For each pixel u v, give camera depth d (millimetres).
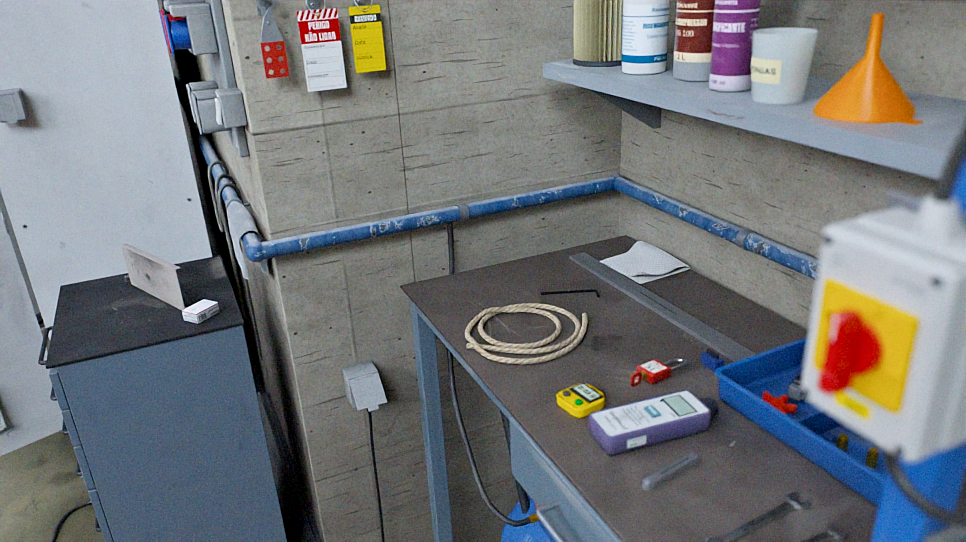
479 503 2019
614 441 1028
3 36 1962
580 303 1490
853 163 1201
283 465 2204
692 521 919
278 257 1539
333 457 1770
